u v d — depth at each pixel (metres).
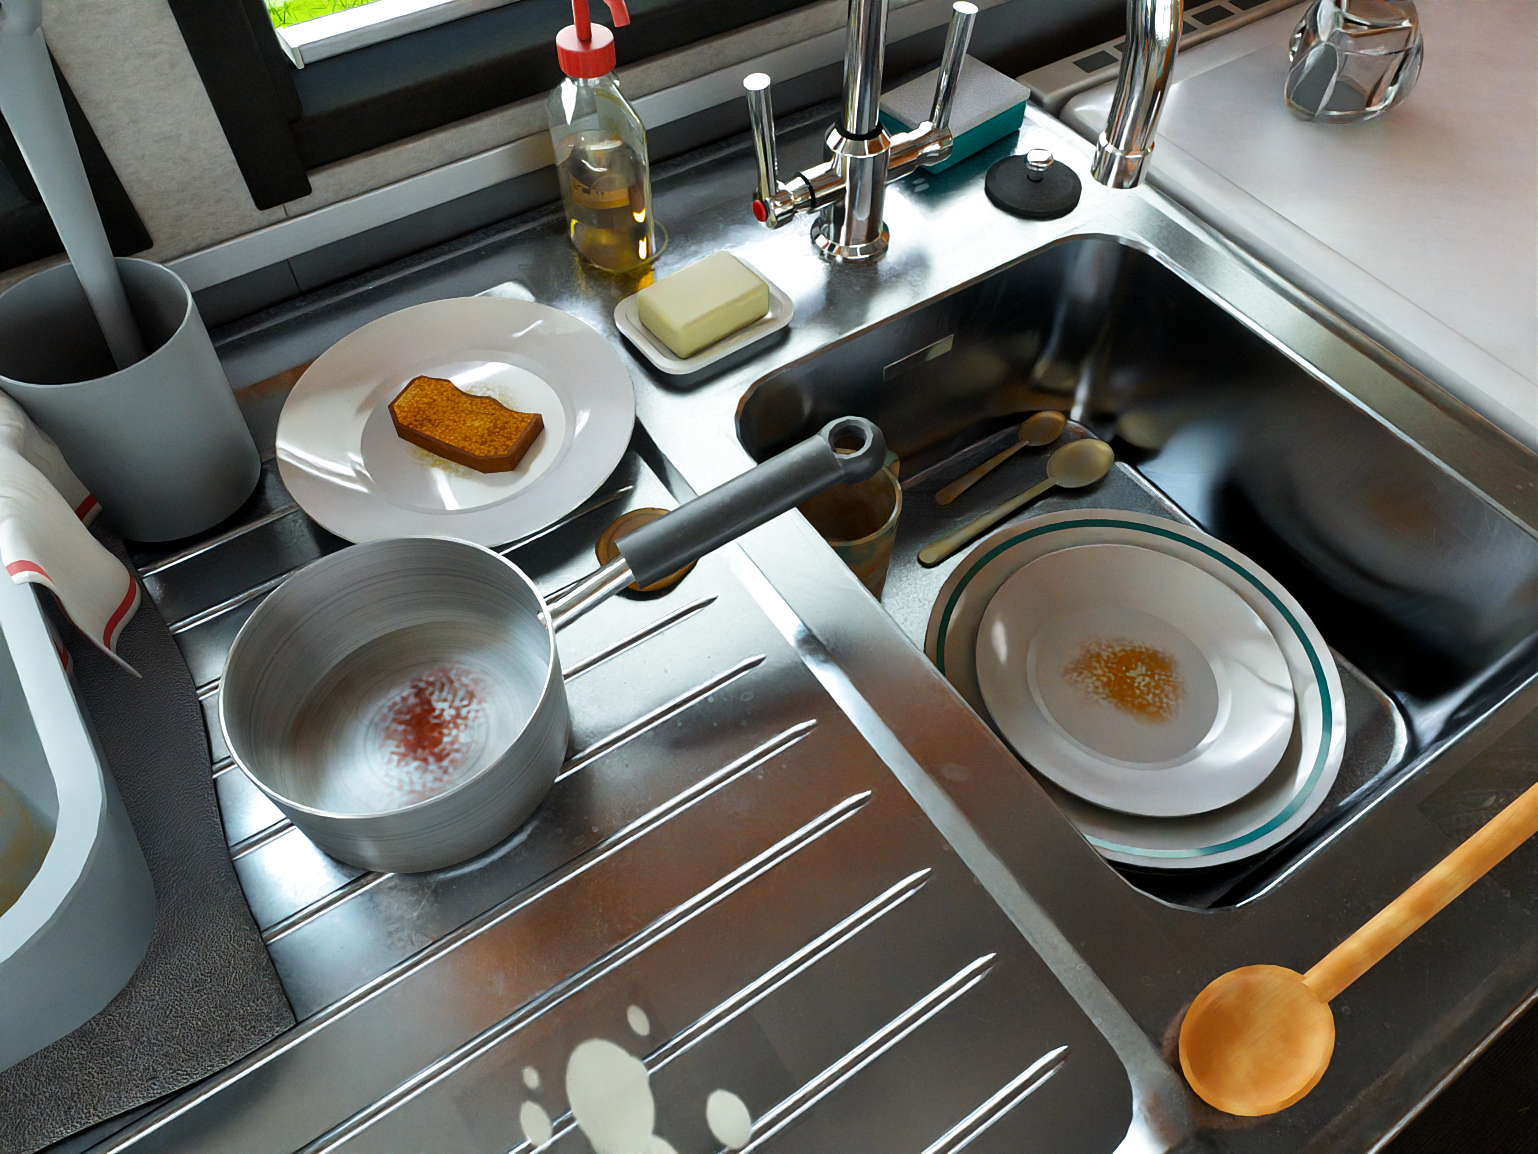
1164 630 0.736
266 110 0.617
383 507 0.596
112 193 0.601
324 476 0.604
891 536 0.701
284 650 0.509
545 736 0.476
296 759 0.514
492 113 0.703
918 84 0.801
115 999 0.453
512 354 0.670
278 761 0.507
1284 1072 0.435
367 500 0.599
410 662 0.546
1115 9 0.969
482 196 0.737
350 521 0.583
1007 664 0.710
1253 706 0.695
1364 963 0.455
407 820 0.437
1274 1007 0.451
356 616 0.536
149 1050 0.441
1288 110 0.847
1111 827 0.649
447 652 0.550
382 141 0.675
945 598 0.736
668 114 0.772
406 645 0.552
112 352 0.569
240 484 0.599
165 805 0.502
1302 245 0.746
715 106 0.795
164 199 0.622
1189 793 0.657
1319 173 0.799
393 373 0.658
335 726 0.525
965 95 0.794
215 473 0.578
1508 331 0.702
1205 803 0.650
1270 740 0.676
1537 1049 1.294
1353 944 0.459
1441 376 0.686
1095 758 0.677
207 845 0.491
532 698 0.535
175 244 0.643
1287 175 0.797
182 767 0.513
